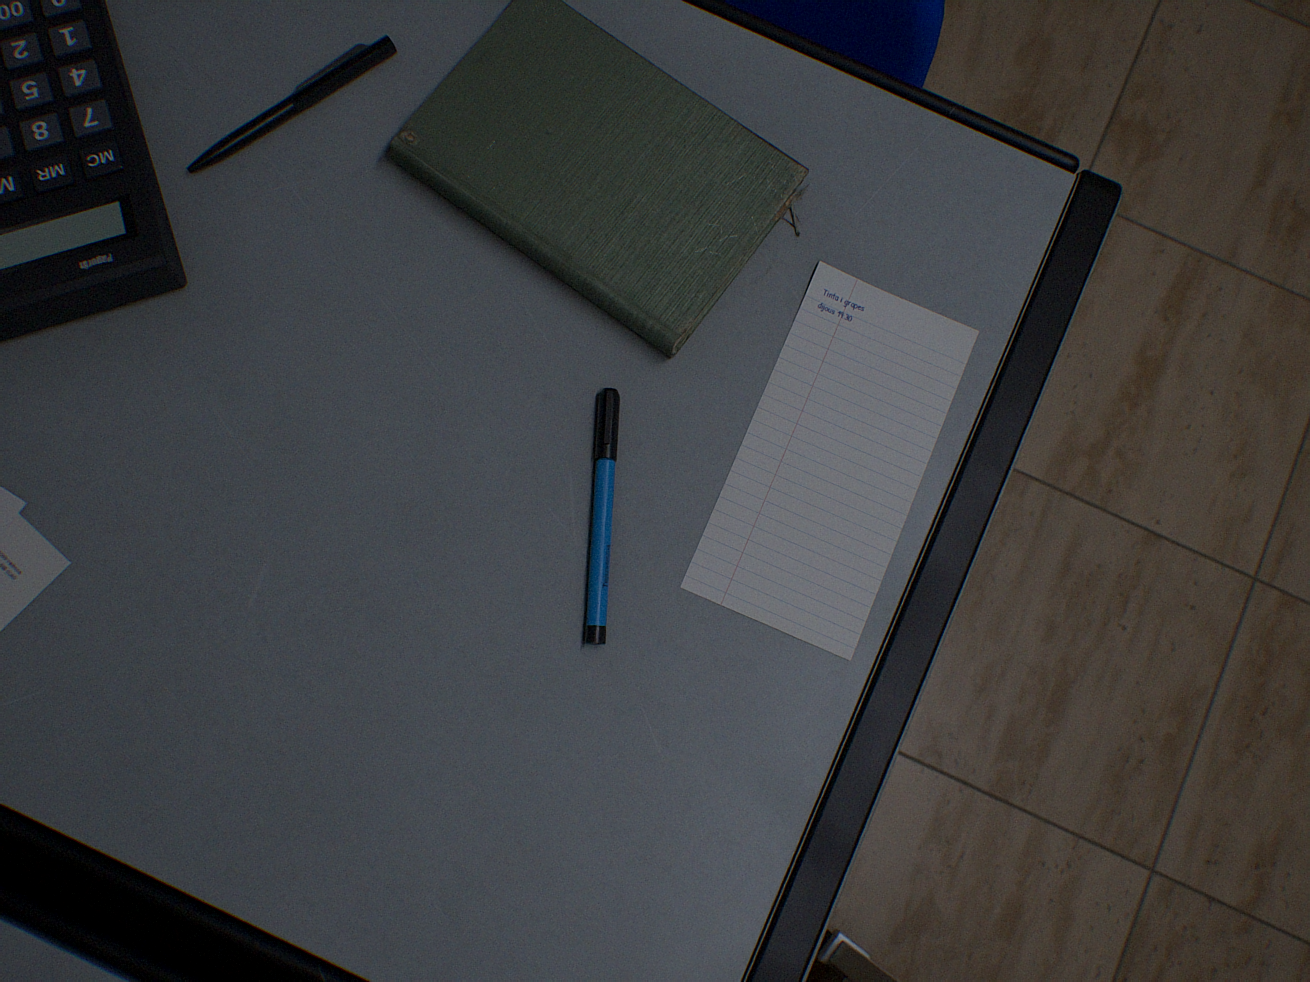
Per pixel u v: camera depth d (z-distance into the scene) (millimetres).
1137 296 1529
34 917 625
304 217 710
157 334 691
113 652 654
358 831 641
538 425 692
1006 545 1453
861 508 690
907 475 696
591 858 644
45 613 656
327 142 721
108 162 683
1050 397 1495
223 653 656
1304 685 1436
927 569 686
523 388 696
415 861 639
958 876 1371
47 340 687
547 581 673
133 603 660
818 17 821
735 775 657
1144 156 1570
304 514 674
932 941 1355
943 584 684
